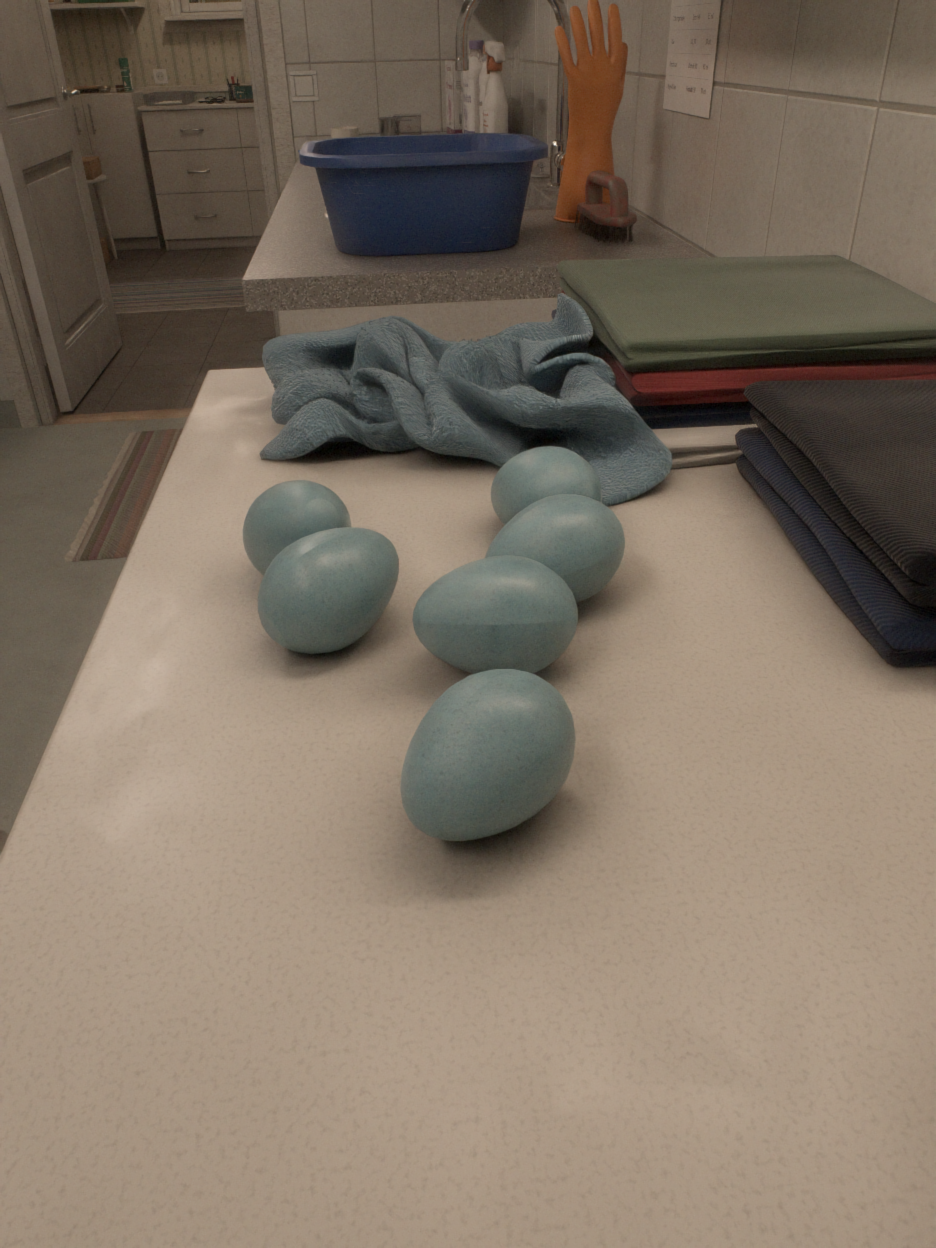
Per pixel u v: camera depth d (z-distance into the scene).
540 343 0.665
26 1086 0.275
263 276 1.169
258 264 1.233
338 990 0.301
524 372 0.678
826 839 0.353
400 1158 0.255
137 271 5.520
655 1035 0.286
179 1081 0.276
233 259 5.758
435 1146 0.258
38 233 3.202
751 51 1.057
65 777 0.391
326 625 0.439
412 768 0.334
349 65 2.801
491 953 0.312
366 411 0.686
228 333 4.295
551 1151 0.256
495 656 0.414
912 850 0.347
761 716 0.417
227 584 0.528
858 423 0.536
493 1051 0.282
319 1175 0.252
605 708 0.425
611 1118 0.264
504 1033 0.287
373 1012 0.294
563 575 0.466
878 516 0.443
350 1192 0.248
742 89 1.093
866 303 0.693
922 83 0.741
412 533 0.577
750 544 0.557
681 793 0.376
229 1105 0.269
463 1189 0.248
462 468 0.662
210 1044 0.286
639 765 0.391
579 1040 0.285
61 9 5.531
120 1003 0.299
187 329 4.372
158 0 5.633
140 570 0.544
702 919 0.323
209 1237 0.239
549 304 1.213
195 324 4.447
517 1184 0.249
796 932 0.317
